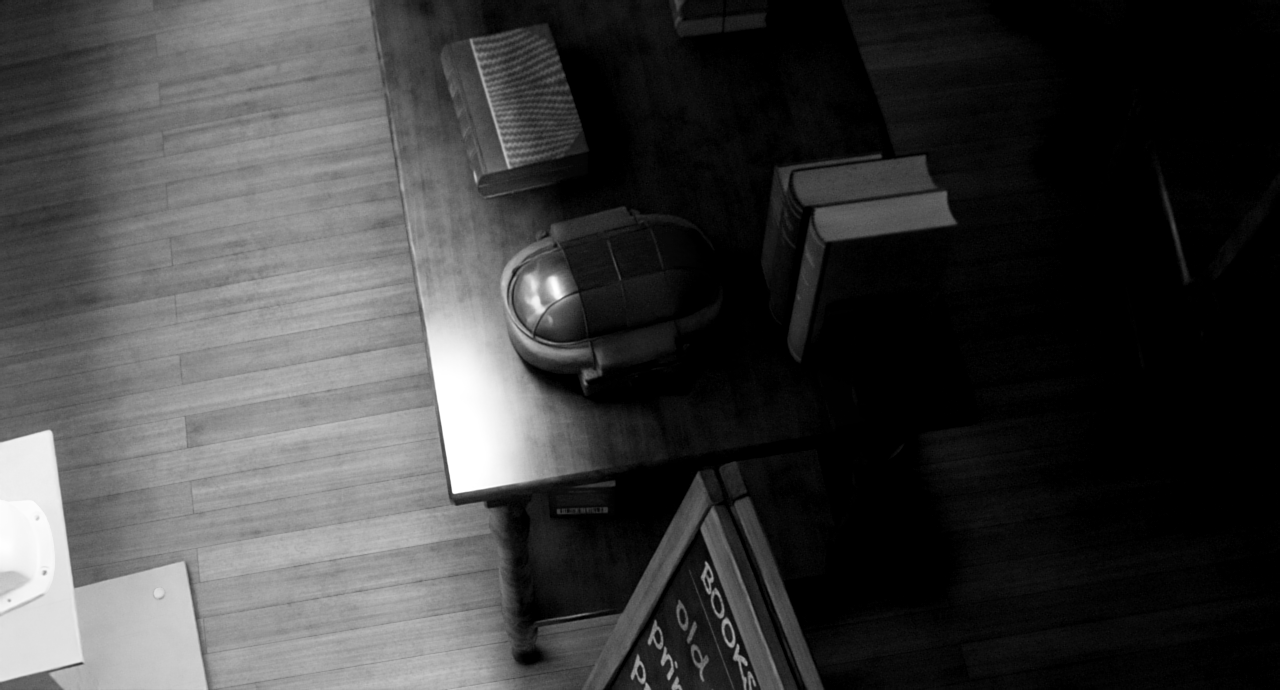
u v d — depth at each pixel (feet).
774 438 6.141
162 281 9.596
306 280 9.500
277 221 9.662
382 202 9.637
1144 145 7.822
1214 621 8.305
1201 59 9.515
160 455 9.202
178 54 10.187
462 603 8.732
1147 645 8.298
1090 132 9.314
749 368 6.249
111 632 8.823
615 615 8.630
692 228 6.167
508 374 6.334
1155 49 9.046
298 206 9.684
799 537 8.052
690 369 6.251
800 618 8.529
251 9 10.259
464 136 6.589
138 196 9.827
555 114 6.524
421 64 6.889
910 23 9.767
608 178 6.600
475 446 6.243
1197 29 9.597
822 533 8.048
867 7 9.836
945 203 5.490
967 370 8.920
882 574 8.567
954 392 6.138
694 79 6.735
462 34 6.926
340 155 9.784
